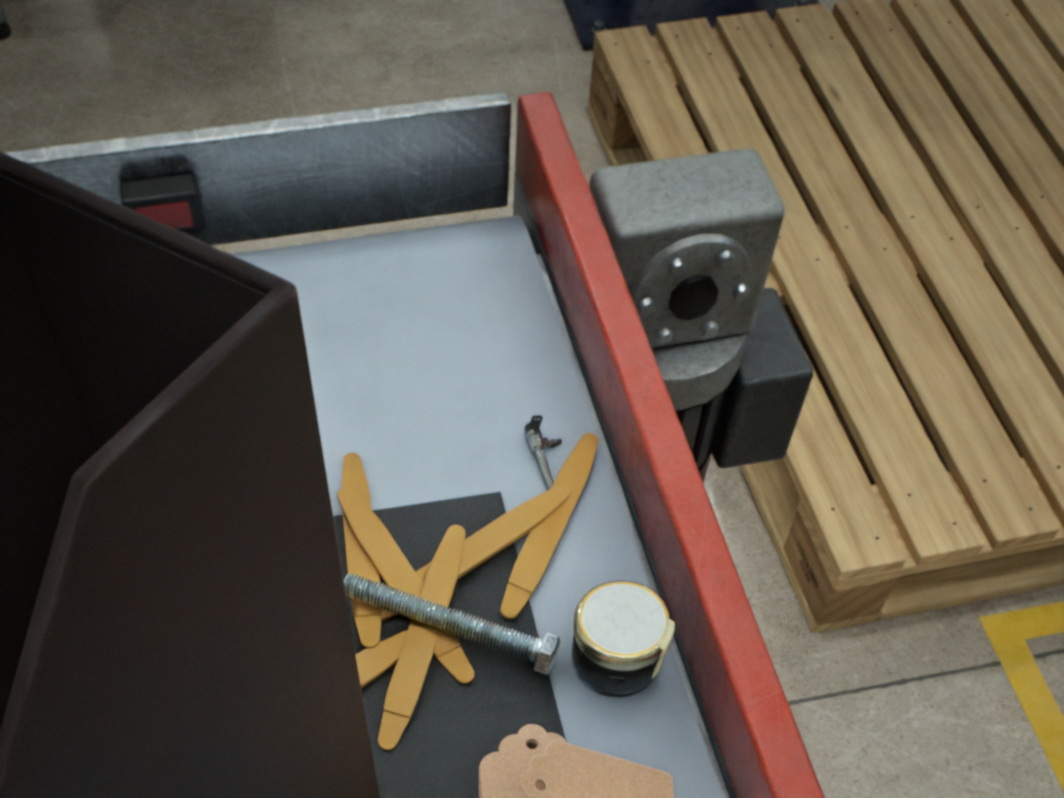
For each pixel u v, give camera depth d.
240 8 2.338
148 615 0.261
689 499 0.567
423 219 2.077
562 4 2.368
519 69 2.271
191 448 0.244
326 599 0.333
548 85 2.252
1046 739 1.634
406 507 0.616
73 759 0.263
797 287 1.809
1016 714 1.652
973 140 1.976
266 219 0.721
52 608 0.232
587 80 2.261
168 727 0.292
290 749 0.363
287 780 0.373
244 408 0.253
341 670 0.367
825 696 1.658
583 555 0.606
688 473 0.574
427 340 0.671
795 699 1.655
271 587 0.302
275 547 0.294
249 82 2.235
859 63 2.062
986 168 1.944
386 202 0.729
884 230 1.871
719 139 1.961
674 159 0.724
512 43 2.307
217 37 2.294
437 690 0.567
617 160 2.129
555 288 0.699
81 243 0.270
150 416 0.230
